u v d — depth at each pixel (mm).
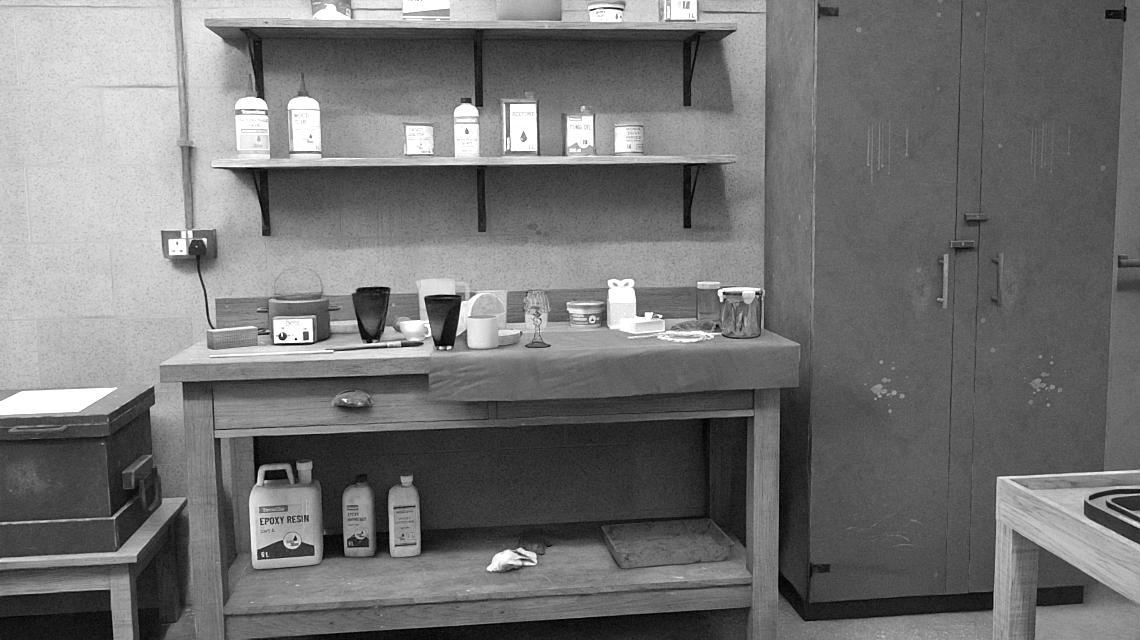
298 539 2833
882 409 2877
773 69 3105
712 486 3176
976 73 2802
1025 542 1506
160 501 2986
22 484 2564
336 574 2784
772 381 2619
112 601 2614
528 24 2875
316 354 2560
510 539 3048
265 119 2895
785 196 3024
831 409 2858
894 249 2829
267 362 2468
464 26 2854
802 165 2869
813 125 2783
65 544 2579
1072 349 2927
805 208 2854
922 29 2770
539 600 2671
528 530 3107
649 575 2747
